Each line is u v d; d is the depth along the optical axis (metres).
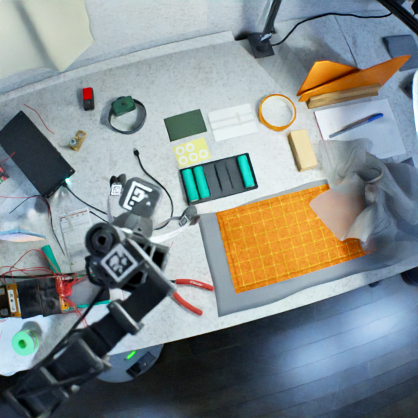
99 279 0.549
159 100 0.969
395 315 1.613
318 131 0.957
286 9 0.953
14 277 0.842
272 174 0.943
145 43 0.970
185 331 0.895
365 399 1.563
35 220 0.930
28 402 0.433
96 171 0.945
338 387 1.573
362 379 1.576
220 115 0.960
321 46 0.990
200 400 1.571
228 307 0.900
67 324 0.896
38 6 0.616
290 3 0.927
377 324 1.609
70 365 0.443
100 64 0.984
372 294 1.627
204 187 0.914
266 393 1.574
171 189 0.939
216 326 0.896
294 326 1.612
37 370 0.433
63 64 0.792
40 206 0.934
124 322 0.446
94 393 1.574
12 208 0.934
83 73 0.980
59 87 0.976
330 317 1.616
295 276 0.906
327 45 0.991
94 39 0.852
